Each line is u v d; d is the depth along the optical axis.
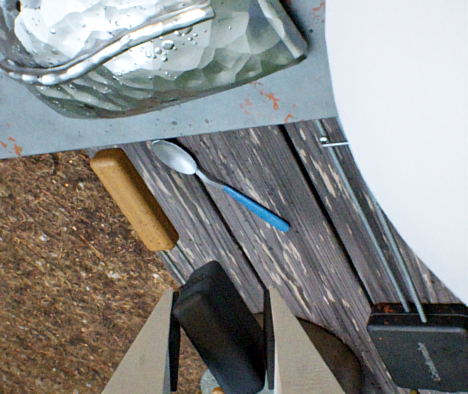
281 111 0.459
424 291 1.004
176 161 0.993
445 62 0.062
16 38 0.431
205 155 0.972
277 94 0.451
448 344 0.994
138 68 0.410
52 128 0.541
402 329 1.007
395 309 1.029
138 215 0.928
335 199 0.946
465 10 0.060
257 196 0.990
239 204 1.013
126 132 0.517
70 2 0.402
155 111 0.495
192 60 0.405
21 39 0.428
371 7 0.069
